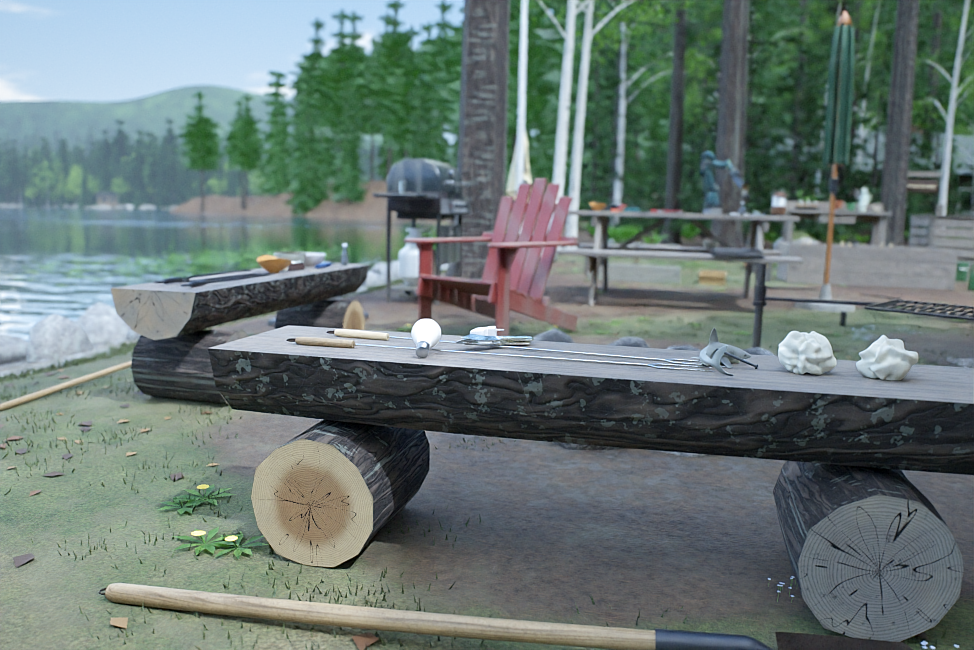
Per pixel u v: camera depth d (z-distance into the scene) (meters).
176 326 2.547
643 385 1.326
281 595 1.404
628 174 47.090
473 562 1.562
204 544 1.599
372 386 1.465
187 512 1.774
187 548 1.585
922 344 4.476
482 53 7.439
